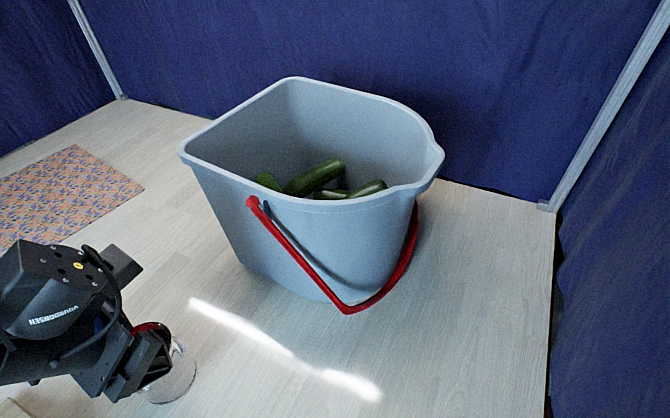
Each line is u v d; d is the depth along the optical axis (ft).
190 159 1.592
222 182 1.614
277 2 2.463
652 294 1.096
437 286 2.055
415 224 2.241
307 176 2.369
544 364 1.714
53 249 1.000
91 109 3.794
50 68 3.357
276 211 1.510
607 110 1.891
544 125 2.174
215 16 2.779
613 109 1.877
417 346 1.803
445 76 2.283
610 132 1.972
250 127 2.033
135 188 2.801
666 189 1.285
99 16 3.338
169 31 3.071
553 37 1.878
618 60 1.793
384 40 2.265
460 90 2.292
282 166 2.390
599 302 1.441
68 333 1.101
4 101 3.132
